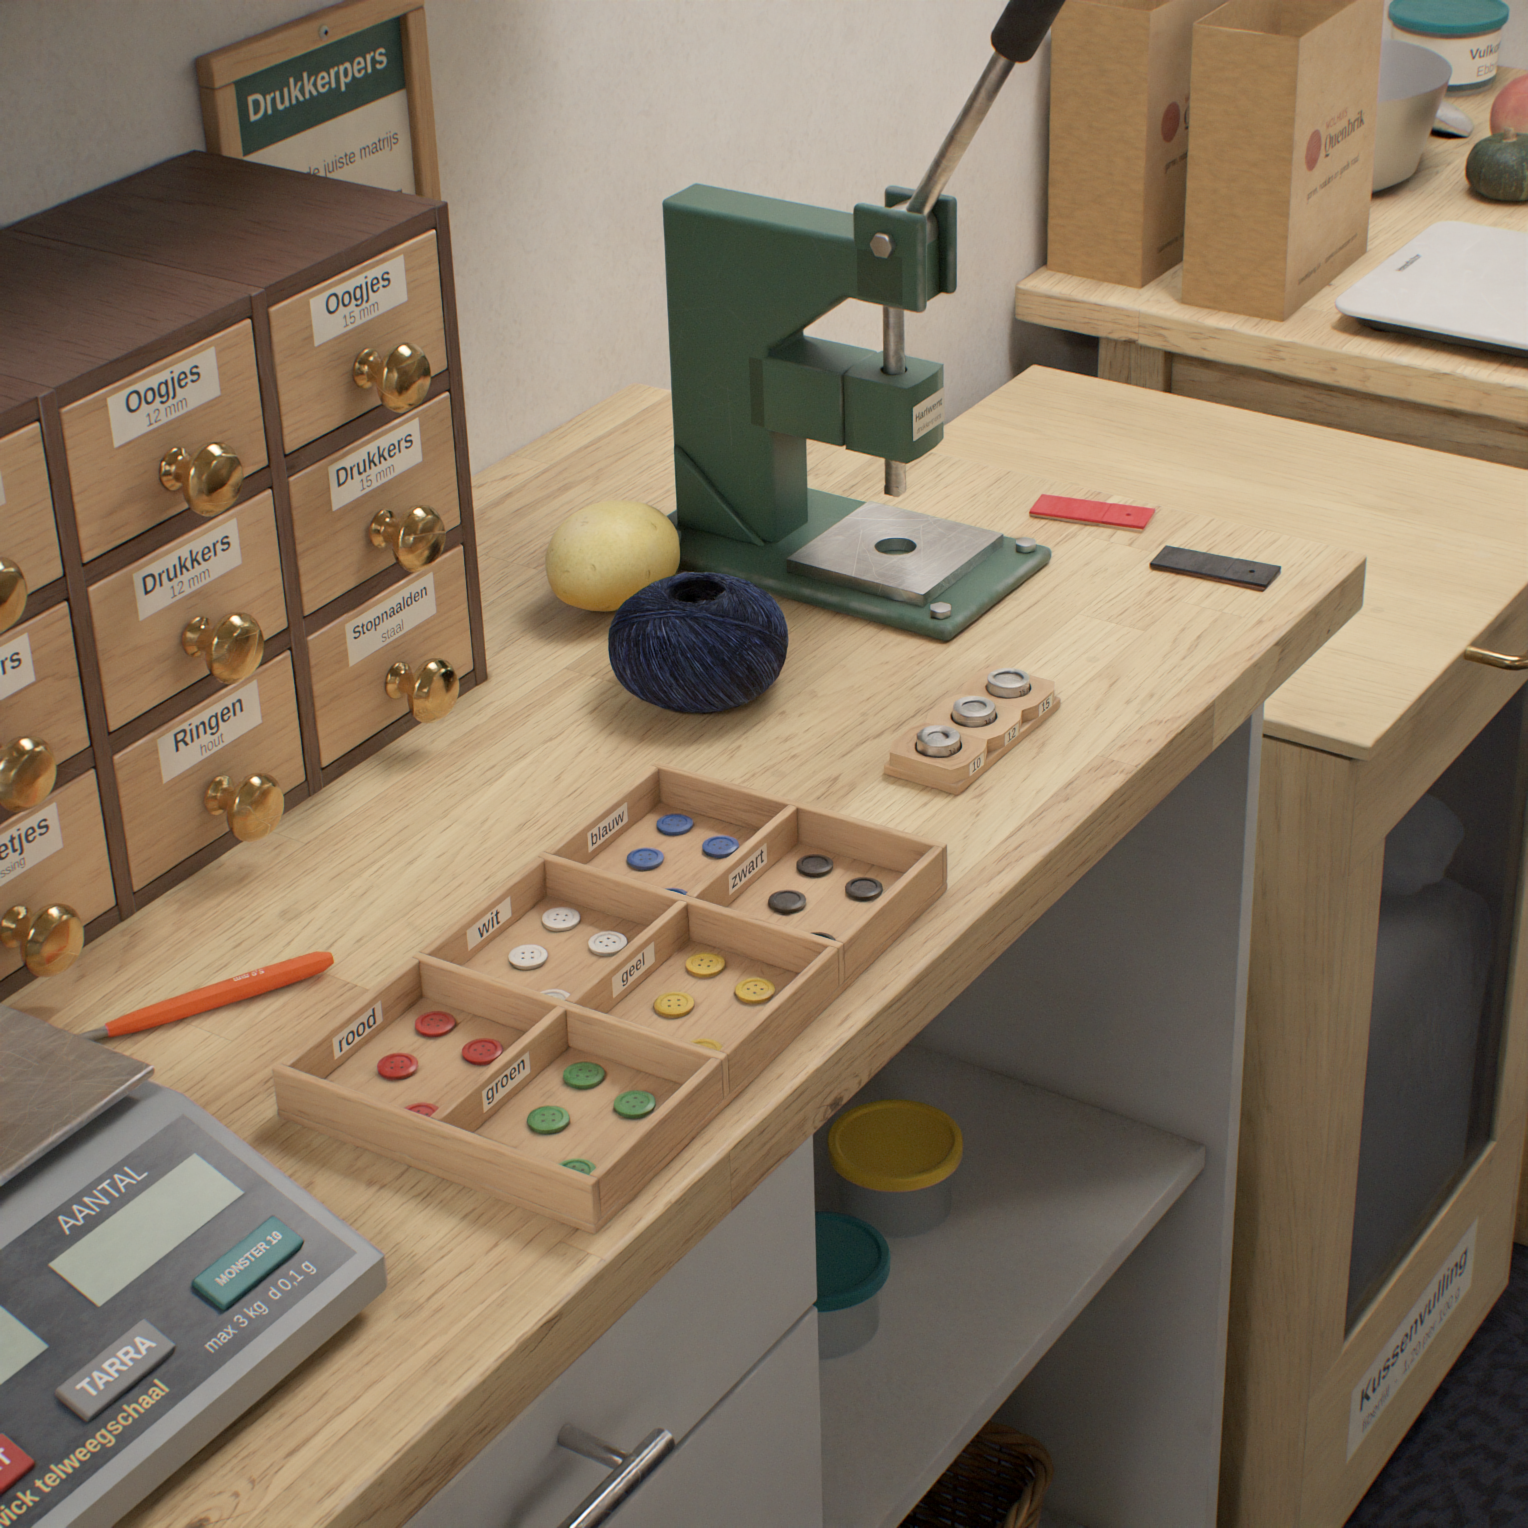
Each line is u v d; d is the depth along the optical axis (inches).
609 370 78.46
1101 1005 77.77
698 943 55.78
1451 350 89.82
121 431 53.90
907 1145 75.00
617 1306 48.93
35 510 52.63
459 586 63.56
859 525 69.77
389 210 59.66
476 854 59.08
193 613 56.76
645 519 67.04
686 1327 53.64
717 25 78.63
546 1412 50.26
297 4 65.16
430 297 60.31
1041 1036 79.38
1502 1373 97.86
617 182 76.66
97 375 53.13
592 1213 48.63
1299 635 67.04
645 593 63.72
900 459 66.65
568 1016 52.69
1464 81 109.94
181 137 63.23
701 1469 55.52
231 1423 45.23
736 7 79.15
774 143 82.31
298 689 59.95
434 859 58.97
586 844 58.10
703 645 62.28
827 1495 67.23
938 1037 81.45
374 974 55.55
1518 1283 101.67
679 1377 53.89
